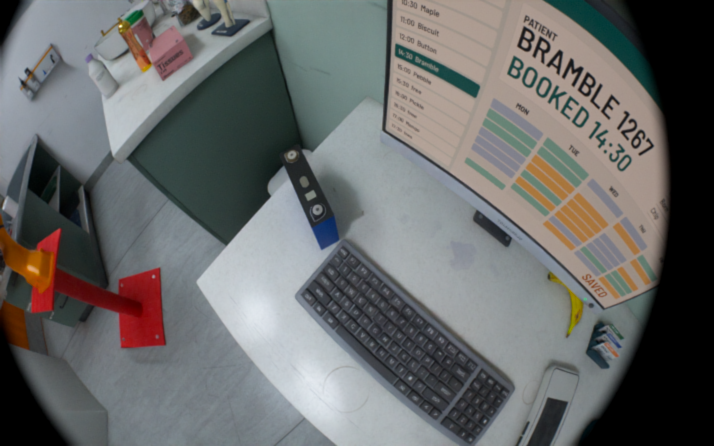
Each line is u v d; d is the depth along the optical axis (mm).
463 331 351
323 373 358
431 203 474
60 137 1277
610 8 59
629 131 91
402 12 229
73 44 1047
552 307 320
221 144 814
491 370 290
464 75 228
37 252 501
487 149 266
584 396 188
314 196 393
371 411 314
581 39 100
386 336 356
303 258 460
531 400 246
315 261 455
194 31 749
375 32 474
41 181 1189
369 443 285
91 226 1476
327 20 542
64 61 1042
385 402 319
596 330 246
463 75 229
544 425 192
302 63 750
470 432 247
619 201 127
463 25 189
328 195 515
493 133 244
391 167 526
